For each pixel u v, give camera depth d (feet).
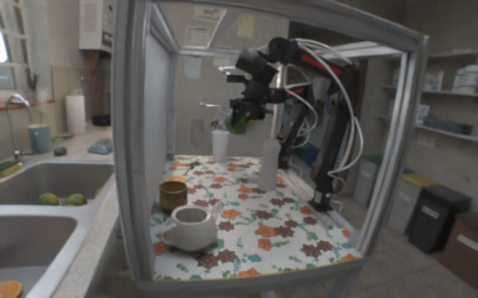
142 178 1.199
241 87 7.002
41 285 0.987
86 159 2.777
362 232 1.831
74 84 4.191
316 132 14.417
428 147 6.876
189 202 2.502
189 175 3.215
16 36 2.804
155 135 2.478
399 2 7.261
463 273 4.697
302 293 4.440
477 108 5.344
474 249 4.502
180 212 1.950
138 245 1.326
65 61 3.757
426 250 5.635
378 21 1.187
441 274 4.882
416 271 5.000
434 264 5.232
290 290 4.520
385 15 7.341
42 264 1.625
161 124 2.963
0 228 1.481
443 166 6.303
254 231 2.108
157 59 2.227
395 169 1.557
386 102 8.481
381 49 1.631
